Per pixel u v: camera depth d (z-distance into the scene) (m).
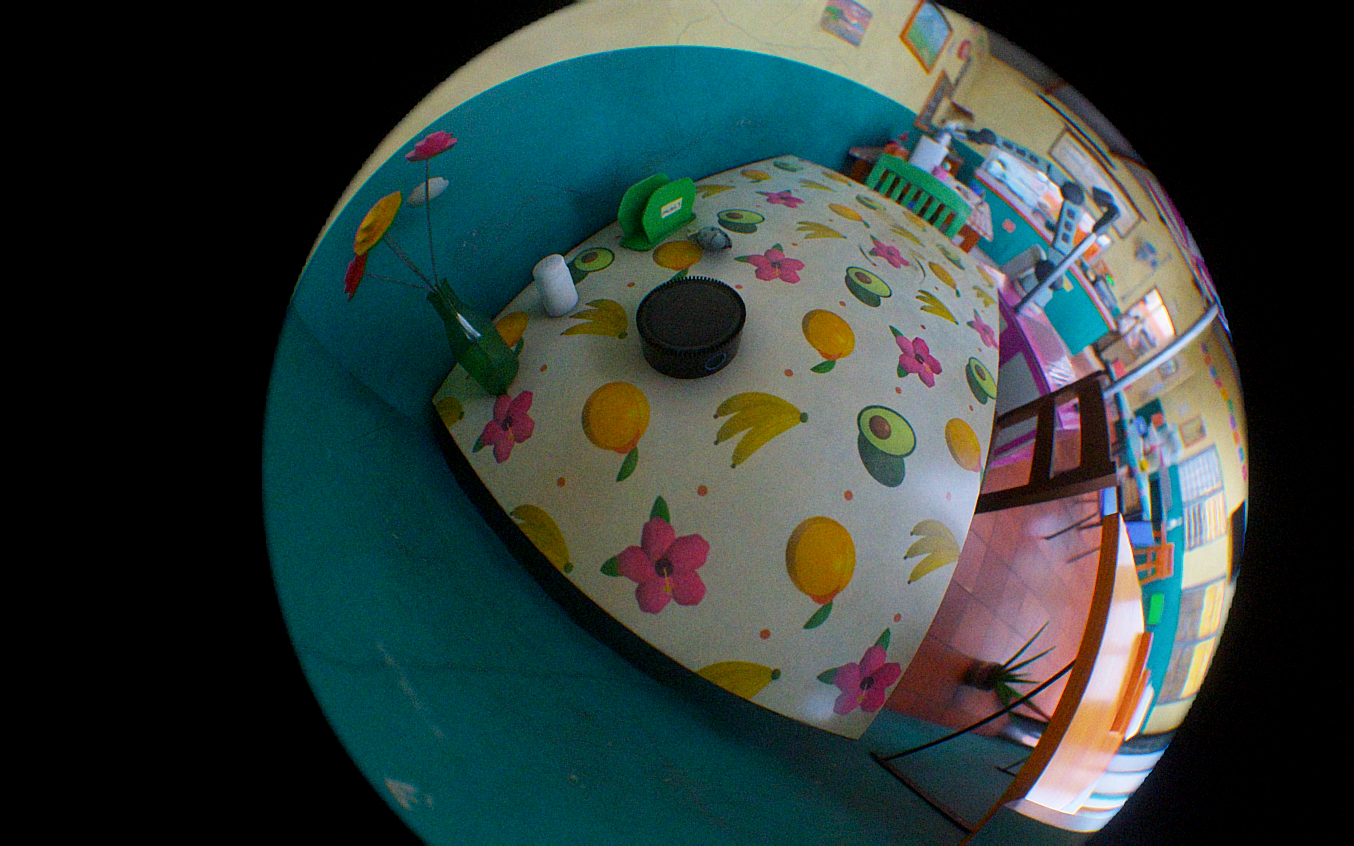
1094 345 2.643
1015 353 0.808
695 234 0.386
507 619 0.178
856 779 0.230
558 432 0.280
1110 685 0.094
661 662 0.356
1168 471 0.944
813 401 0.333
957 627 1.053
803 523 0.297
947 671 0.992
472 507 0.283
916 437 0.345
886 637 0.279
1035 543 1.249
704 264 0.367
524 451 0.268
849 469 0.319
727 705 0.337
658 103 0.210
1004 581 1.149
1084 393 0.434
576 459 0.277
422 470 0.204
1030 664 1.050
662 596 0.259
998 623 1.087
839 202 0.495
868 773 0.257
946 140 0.648
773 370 0.335
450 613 0.116
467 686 0.081
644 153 0.303
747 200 0.439
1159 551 0.838
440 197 0.087
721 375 0.323
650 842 0.060
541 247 0.308
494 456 0.259
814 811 0.143
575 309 0.320
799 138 0.538
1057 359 0.777
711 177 0.459
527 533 0.249
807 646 0.266
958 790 0.209
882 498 0.317
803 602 0.277
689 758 0.170
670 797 0.109
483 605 0.162
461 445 0.252
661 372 0.308
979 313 0.467
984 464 0.358
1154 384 1.154
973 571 1.132
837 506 0.307
